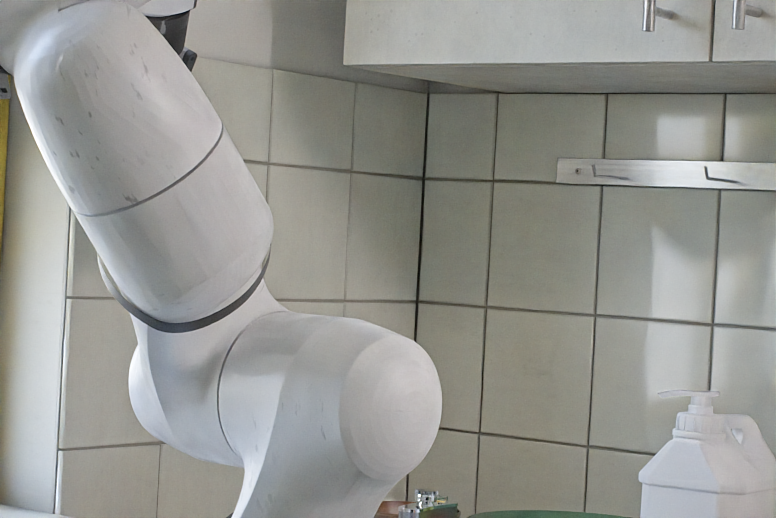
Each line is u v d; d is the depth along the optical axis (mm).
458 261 2445
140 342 1333
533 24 2019
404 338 1301
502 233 2409
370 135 2388
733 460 1891
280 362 1301
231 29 2192
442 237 2460
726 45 1891
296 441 1286
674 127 2275
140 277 1270
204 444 1365
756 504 1902
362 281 2389
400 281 2450
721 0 1895
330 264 2338
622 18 1958
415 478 2474
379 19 2133
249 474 1315
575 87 2279
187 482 2157
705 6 1905
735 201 2227
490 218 2422
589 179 2335
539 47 2014
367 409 1265
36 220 2036
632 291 2301
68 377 2008
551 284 2366
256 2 2223
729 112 2235
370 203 2395
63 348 2012
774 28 1862
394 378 1274
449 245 2454
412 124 2455
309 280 2308
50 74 1209
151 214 1241
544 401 2367
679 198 2269
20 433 2041
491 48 2048
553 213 2367
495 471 2405
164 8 1778
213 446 1359
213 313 1296
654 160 2285
